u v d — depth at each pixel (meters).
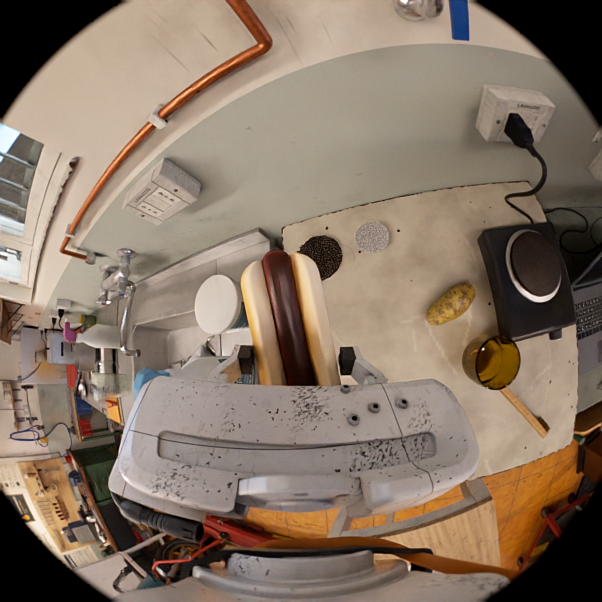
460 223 0.334
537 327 0.217
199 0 0.051
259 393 0.117
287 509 0.077
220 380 0.133
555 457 0.550
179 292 0.628
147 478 0.066
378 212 0.402
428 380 0.125
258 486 0.066
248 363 0.157
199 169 0.281
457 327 0.318
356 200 0.408
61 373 1.372
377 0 0.060
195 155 0.252
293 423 0.102
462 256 0.328
